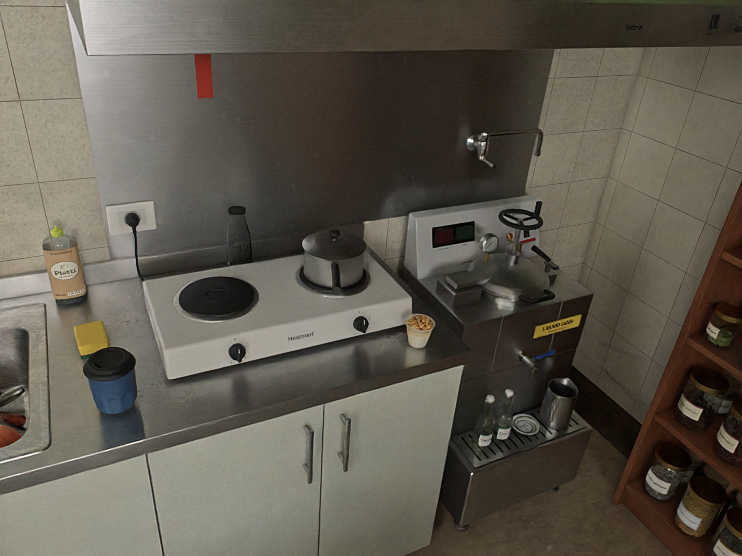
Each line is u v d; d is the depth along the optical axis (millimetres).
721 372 2055
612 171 2357
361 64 1676
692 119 2017
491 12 1036
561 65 2003
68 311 1504
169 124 1520
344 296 1498
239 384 1312
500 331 1837
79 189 1502
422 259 1951
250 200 1724
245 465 1343
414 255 1953
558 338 1996
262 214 1763
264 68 1560
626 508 2195
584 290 1976
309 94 1649
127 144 1498
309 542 1593
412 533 1808
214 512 1371
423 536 1846
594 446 2457
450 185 2033
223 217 1712
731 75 1875
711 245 2033
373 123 1783
